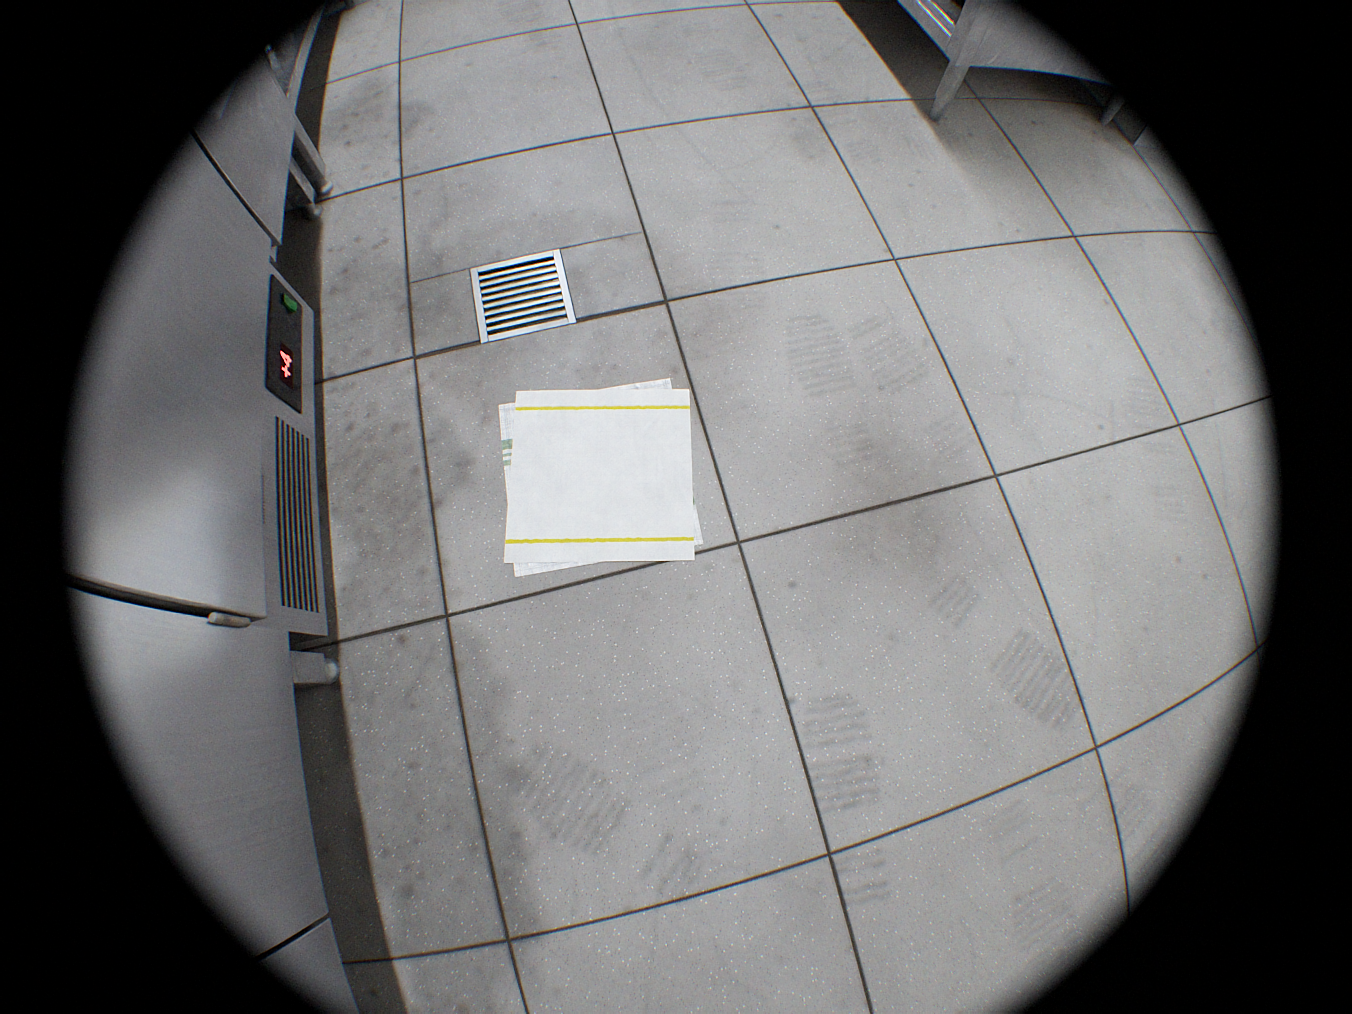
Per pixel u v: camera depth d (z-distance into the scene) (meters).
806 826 0.618
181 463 0.414
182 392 0.428
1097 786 0.629
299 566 0.604
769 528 0.724
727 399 0.779
